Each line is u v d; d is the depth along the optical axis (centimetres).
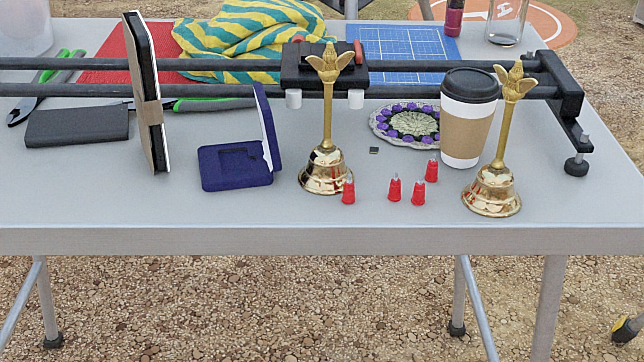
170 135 83.9
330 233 70.2
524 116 89.4
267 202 72.7
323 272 171.2
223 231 69.7
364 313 159.7
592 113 90.4
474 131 74.7
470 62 86.5
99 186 74.6
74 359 147.0
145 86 70.2
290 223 69.9
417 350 150.6
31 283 130.5
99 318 157.0
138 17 72.0
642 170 212.5
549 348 86.4
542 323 83.9
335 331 154.9
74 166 77.8
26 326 154.6
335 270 171.9
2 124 85.4
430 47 106.9
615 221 70.9
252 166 76.2
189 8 322.6
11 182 75.0
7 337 119.6
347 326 156.2
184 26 102.3
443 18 316.0
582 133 75.7
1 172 76.6
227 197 73.3
